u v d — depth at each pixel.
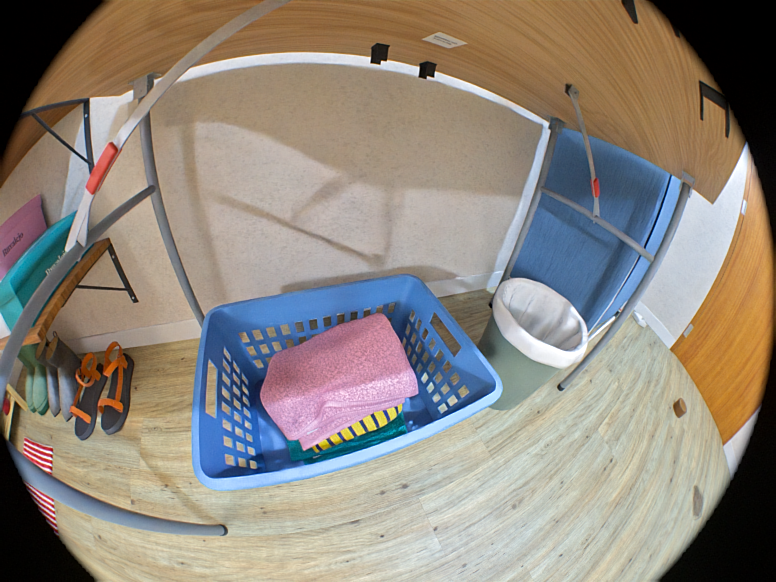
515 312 0.582
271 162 0.439
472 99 0.468
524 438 0.482
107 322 0.450
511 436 0.490
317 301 0.513
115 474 0.226
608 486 0.309
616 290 0.500
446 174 0.600
